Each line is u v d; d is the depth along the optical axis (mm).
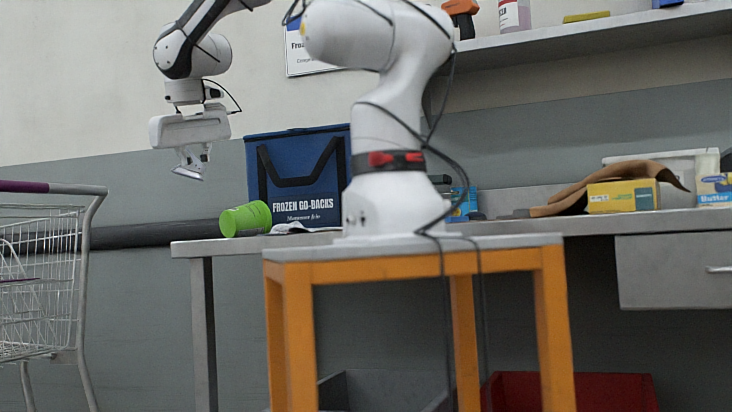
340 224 1794
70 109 2538
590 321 1891
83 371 2107
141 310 2406
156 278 2389
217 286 2303
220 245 1583
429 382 1940
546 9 1954
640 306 1281
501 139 1988
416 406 1945
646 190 1304
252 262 2260
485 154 2003
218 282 2303
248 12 2290
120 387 2427
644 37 1759
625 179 1363
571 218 1316
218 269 2304
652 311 1838
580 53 1877
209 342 1634
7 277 2619
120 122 2459
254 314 2252
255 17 2280
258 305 2248
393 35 1050
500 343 1974
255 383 2244
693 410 1800
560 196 1464
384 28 1042
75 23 2539
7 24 2651
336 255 868
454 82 2041
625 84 1877
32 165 2592
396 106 1040
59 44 2562
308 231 1556
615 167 1386
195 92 1579
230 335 2281
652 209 1299
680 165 1500
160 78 2405
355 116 1061
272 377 1184
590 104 1906
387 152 1023
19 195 2610
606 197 1334
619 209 1323
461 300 1267
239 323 2271
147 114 2420
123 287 2435
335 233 1485
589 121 1906
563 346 928
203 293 1631
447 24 1095
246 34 2290
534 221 1340
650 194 1301
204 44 1484
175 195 2371
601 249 1886
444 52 1101
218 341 2296
